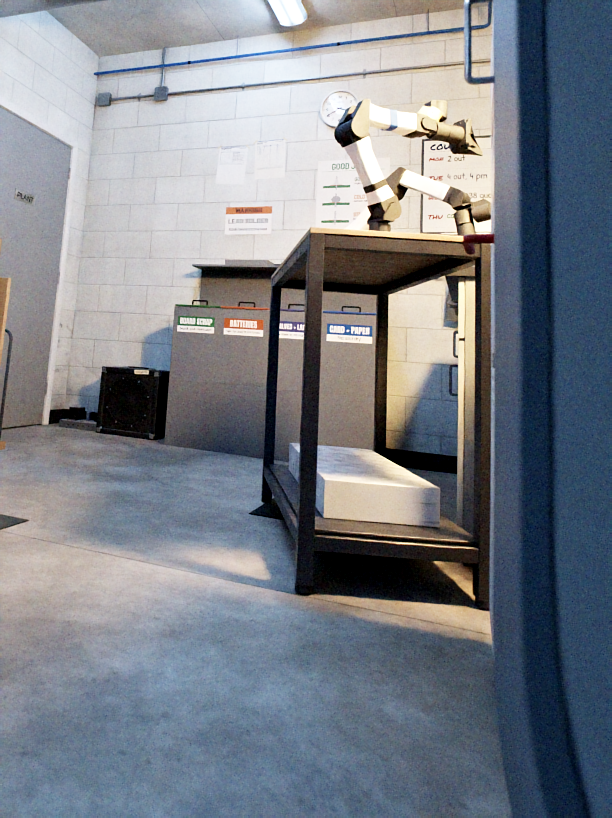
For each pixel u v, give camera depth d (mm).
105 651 1238
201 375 4097
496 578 778
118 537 2013
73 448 3709
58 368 4873
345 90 4473
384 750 987
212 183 4793
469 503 1993
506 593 557
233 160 4758
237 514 2427
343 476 1869
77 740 948
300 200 4505
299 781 900
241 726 1015
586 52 440
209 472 3260
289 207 4527
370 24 4534
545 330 423
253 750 956
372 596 1648
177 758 924
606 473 395
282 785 889
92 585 1586
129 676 1147
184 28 4829
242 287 4543
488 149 4074
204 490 2815
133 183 5061
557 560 396
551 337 430
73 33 5039
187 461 3544
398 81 4386
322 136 4525
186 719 1023
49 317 4768
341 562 1924
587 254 419
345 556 1989
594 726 380
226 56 4872
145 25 4829
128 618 1403
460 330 2091
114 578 1647
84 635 1301
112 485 2776
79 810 818
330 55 4609
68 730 971
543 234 433
